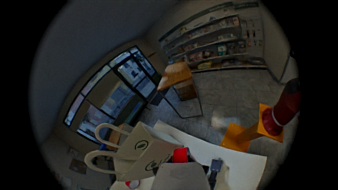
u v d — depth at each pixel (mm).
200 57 1699
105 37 768
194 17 888
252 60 659
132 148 210
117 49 1641
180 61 1202
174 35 1724
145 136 251
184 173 64
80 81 954
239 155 91
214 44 1273
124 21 721
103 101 1541
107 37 820
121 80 1921
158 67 3052
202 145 233
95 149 1138
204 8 535
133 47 2093
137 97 2483
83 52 534
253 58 599
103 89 1523
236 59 1048
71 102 746
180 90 1713
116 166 118
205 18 777
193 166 79
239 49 729
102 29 509
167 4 680
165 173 69
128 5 349
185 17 1022
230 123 683
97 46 790
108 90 1642
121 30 958
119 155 82
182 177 53
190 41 1655
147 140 260
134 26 1136
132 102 2347
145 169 130
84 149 806
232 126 632
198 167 72
